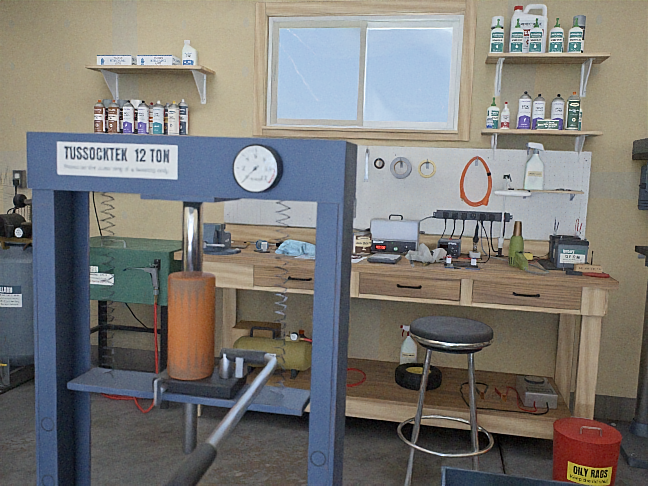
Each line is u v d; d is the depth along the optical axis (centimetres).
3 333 367.3
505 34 346.1
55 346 99.8
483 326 262.0
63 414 108.4
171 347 97.7
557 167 345.5
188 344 96.7
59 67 401.4
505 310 361.5
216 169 90.4
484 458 300.4
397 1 354.4
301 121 379.5
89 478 112.1
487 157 352.4
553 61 335.7
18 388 370.2
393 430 329.2
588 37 337.9
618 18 334.0
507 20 345.0
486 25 347.5
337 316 90.1
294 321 387.7
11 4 403.5
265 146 86.0
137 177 93.0
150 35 387.0
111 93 390.5
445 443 315.6
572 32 321.2
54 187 95.9
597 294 287.7
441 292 301.6
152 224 399.9
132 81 392.4
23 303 367.0
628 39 334.1
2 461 280.1
